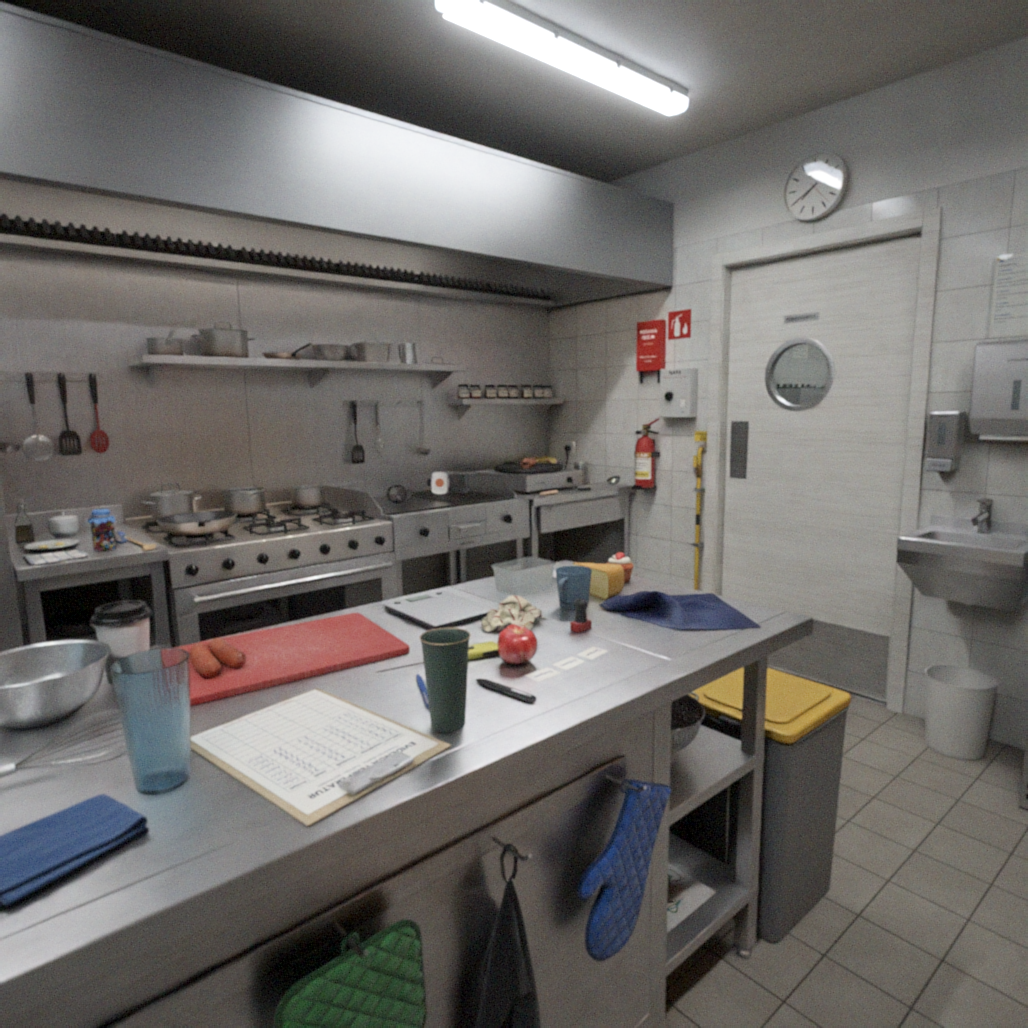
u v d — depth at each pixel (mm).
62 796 832
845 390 3041
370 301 3554
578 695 1098
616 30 2315
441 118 2995
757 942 1720
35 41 1774
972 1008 1523
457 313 3919
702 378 3553
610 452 4101
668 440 3764
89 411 2786
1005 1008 1522
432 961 948
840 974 1620
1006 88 2455
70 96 1834
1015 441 2549
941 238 2657
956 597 2562
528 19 2196
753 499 3451
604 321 4020
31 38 1768
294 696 1112
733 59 2523
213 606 2473
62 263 2673
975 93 2527
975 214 2563
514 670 1206
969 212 2577
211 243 2986
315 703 1071
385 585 2940
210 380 3079
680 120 3058
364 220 2427
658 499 3864
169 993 714
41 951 592
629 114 2986
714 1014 1519
